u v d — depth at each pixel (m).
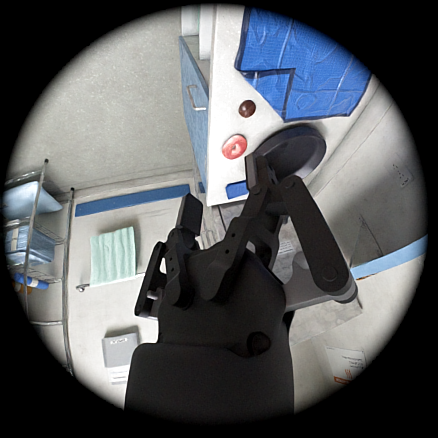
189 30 0.839
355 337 0.869
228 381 0.052
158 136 1.540
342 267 0.058
